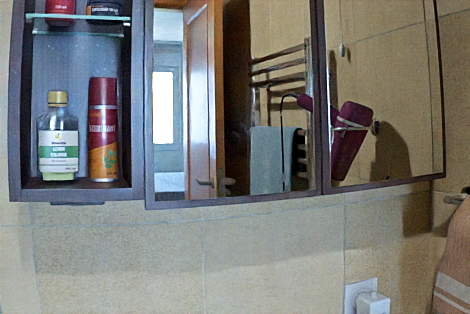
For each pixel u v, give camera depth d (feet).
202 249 2.543
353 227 2.904
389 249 2.987
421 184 3.150
